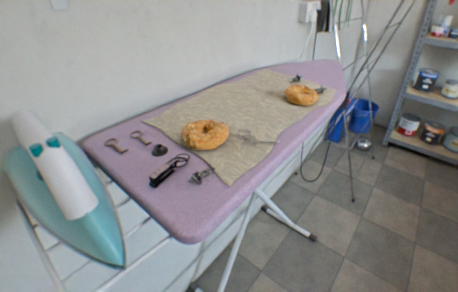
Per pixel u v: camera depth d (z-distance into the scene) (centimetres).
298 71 87.4
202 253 102.9
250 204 88.7
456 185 160.3
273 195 149.4
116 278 25.8
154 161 41.1
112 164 39.9
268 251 117.1
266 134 49.5
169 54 59.1
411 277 106.4
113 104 51.4
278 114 57.4
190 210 32.4
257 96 66.2
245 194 36.7
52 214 26.9
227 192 35.6
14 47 34.5
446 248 119.0
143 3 49.4
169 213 31.8
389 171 172.0
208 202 33.8
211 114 56.4
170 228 30.4
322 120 58.4
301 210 139.9
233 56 79.2
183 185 36.4
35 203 28.2
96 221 25.8
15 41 34.4
